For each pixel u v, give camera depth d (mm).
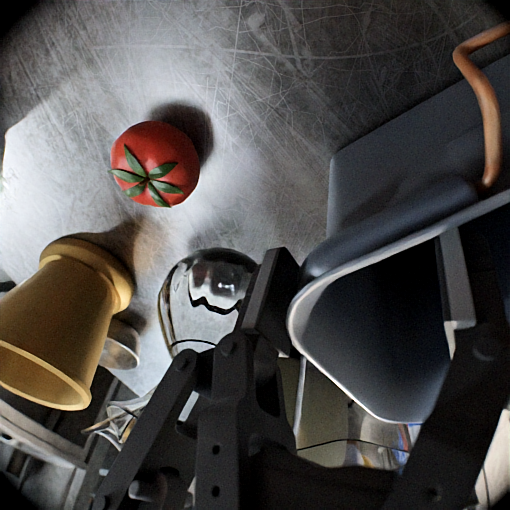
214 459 65
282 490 59
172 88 183
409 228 84
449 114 139
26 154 222
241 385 81
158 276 301
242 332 100
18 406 1502
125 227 263
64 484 1284
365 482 53
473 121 121
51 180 237
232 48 165
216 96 184
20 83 184
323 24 152
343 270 82
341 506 52
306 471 60
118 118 199
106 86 185
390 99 174
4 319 197
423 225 82
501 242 169
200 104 188
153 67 175
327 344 116
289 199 228
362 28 151
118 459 84
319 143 198
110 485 79
